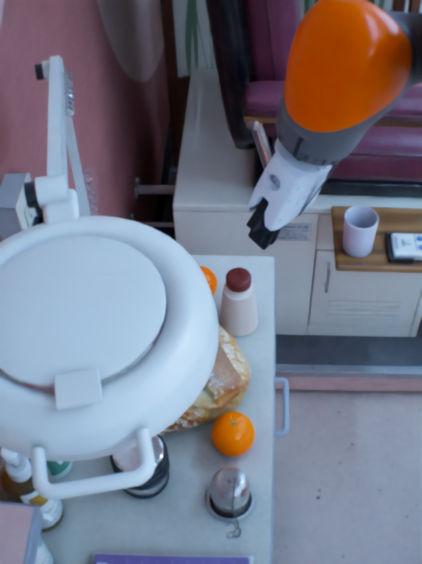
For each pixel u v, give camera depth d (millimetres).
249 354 1135
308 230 1772
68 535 951
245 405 1076
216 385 1009
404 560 1752
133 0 1897
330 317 2010
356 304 1968
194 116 1962
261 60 1459
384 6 2106
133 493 974
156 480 955
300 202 928
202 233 1803
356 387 2061
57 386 468
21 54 1015
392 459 1941
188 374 493
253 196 919
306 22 724
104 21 1555
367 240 1544
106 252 549
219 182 1782
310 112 778
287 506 1869
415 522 1817
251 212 1742
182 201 1743
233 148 1866
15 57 990
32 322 508
